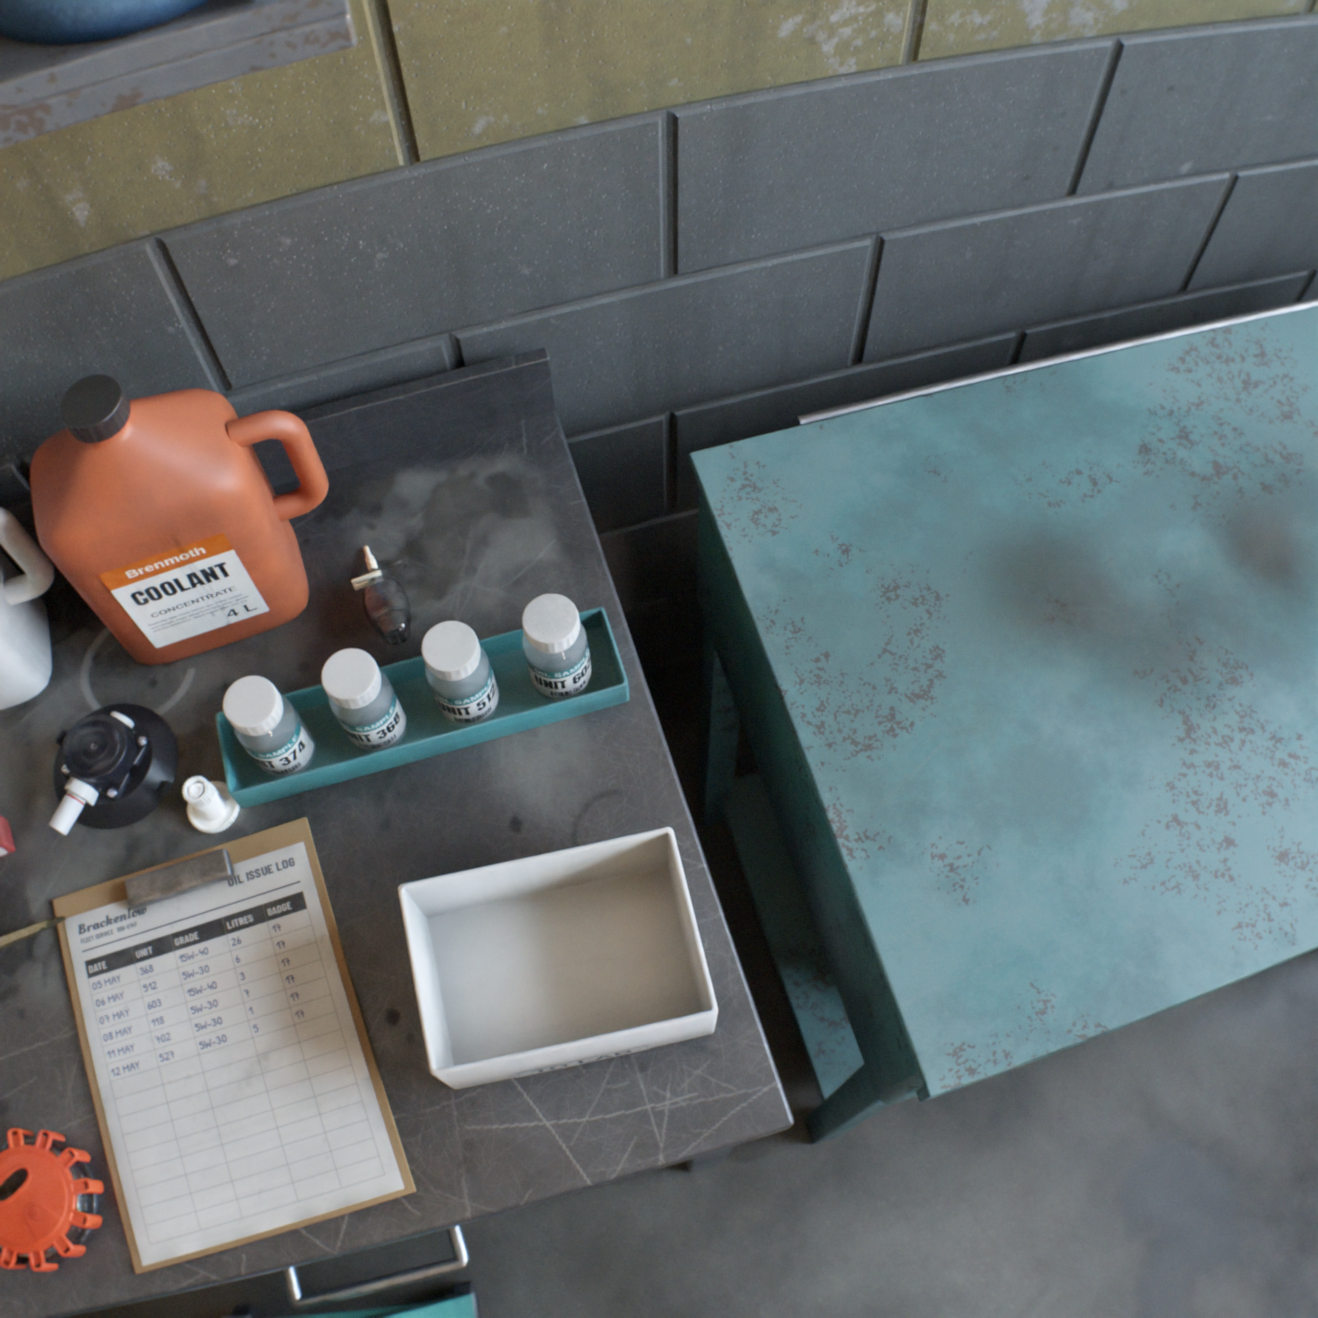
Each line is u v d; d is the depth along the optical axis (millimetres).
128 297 942
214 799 991
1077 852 971
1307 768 998
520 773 1036
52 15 515
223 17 514
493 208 986
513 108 901
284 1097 917
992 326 1336
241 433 928
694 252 1104
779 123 992
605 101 921
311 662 1079
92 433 843
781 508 1106
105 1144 898
